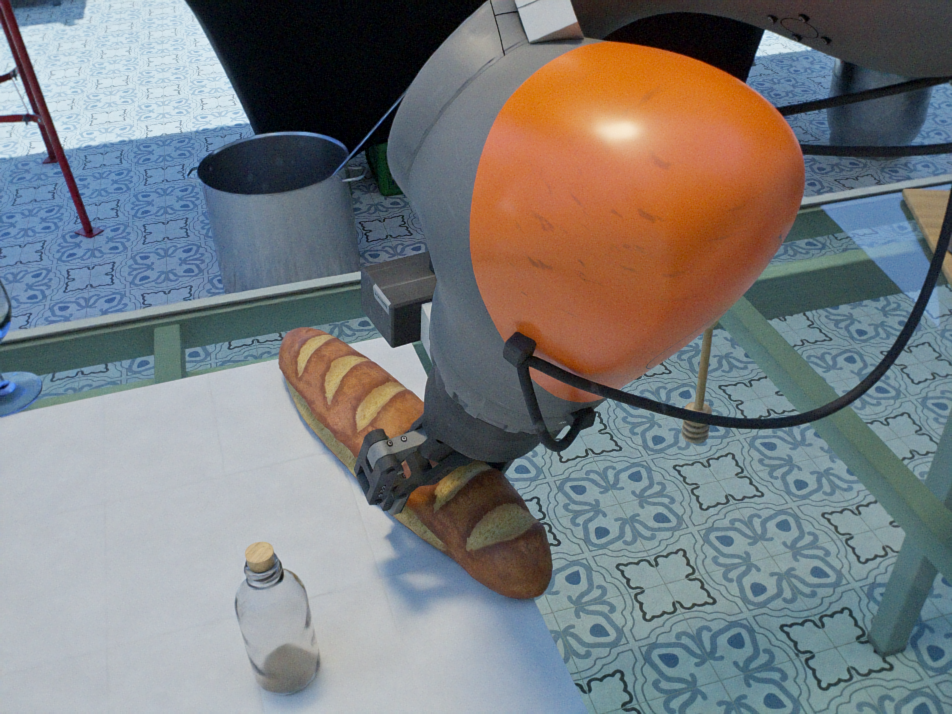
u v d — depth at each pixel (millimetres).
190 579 614
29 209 2842
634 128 321
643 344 353
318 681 548
